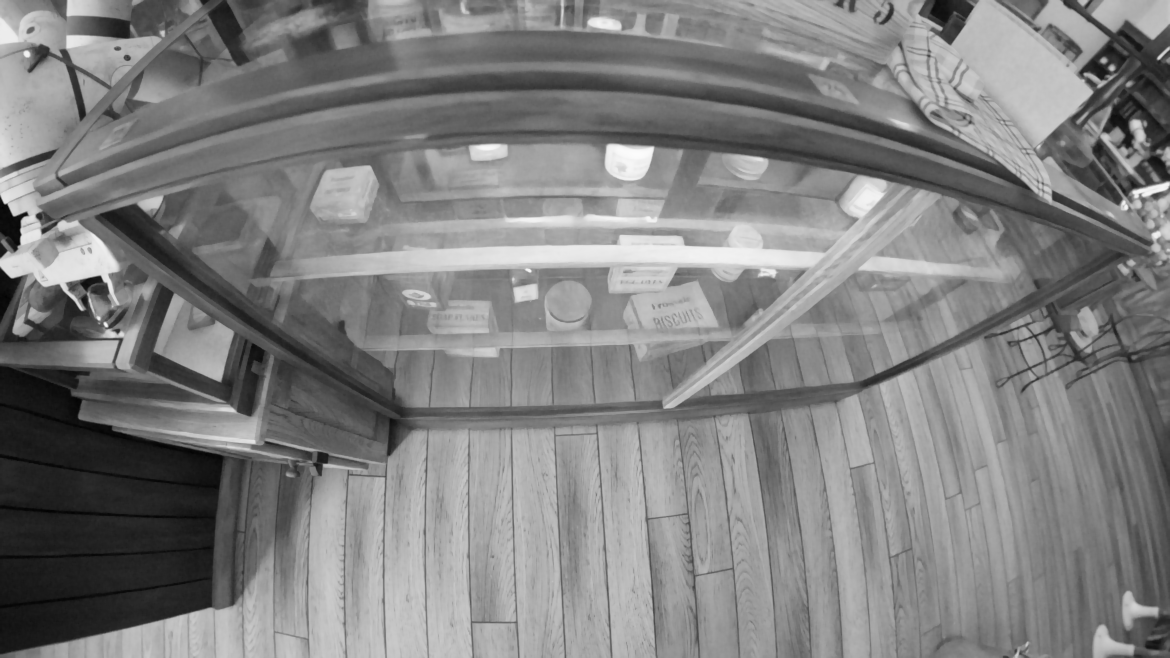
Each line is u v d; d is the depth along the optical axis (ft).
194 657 2.244
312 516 3.141
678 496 3.473
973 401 4.015
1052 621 2.430
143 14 2.689
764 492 3.500
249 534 2.960
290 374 1.922
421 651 2.704
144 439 1.841
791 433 3.778
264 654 2.442
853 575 3.085
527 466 3.539
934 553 3.121
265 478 3.236
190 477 2.484
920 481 3.524
